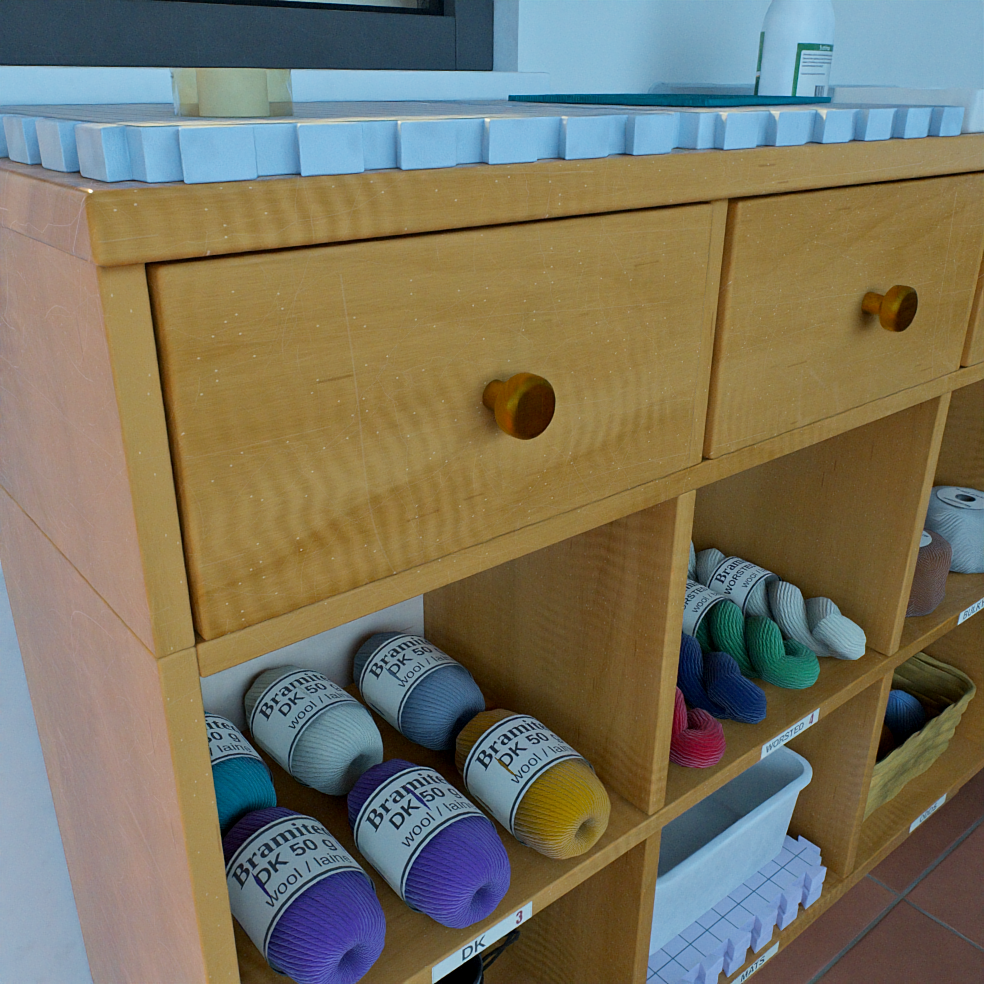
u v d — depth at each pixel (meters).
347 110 0.505
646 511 0.648
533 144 0.436
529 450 0.507
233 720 0.812
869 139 0.606
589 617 0.723
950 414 1.177
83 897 0.731
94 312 0.358
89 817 0.627
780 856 1.022
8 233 0.425
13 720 0.715
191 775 0.439
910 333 0.736
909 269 0.704
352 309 0.410
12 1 0.600
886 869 1.177
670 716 0.700
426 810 0.633
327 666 0.860
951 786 1.181
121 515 0.397
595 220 0.486
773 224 0.582
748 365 0.611
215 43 0.687
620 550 0.678
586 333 0.507
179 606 0.408
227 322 0.375
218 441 0.389
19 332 0.454
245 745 0.709
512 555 0.533
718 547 1.064
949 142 0.665
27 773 0.735
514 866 0.680
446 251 0.432
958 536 1.063
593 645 0.727
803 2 0.804
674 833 1.049
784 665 0.846
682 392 0.576
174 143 0.344
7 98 0.569
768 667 0.852
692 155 0.503
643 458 0.571
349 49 0.753
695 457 0.616
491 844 0.622
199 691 0.428
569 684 0.763
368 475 0.443
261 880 0.587
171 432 0.384
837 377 0.687
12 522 0.582
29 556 0.568
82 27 0.630
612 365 0.528
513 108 0.555
